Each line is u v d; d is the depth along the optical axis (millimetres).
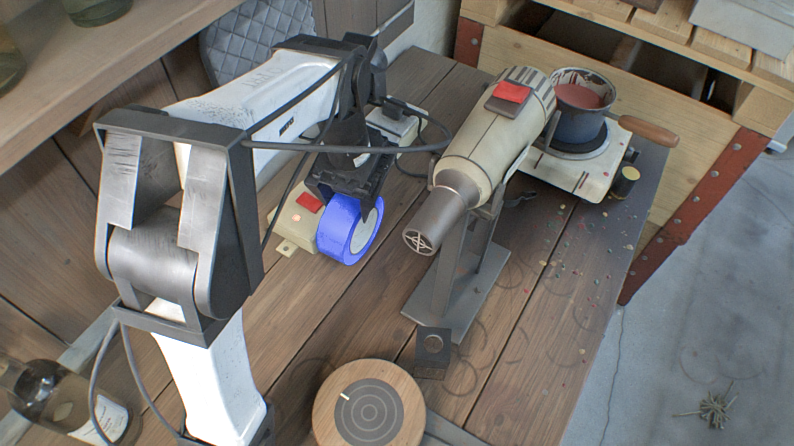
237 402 410
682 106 1024
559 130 777
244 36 537
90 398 348
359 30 821
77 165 465
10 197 412
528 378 638
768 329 1596
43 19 338
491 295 710
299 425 596
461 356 654
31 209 438
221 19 497
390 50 1037
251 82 340
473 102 967
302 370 637
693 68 1356
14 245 436
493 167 413
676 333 1587
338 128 511
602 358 1533
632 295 1584
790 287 1699
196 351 327
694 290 1687
